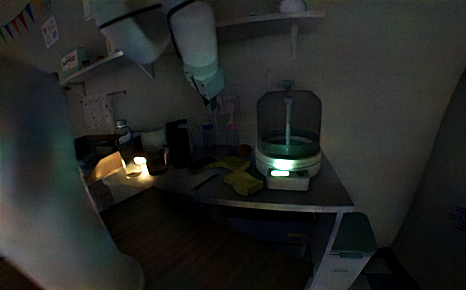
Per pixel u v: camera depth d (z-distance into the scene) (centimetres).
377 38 54.9
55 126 11.5
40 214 10.2
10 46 130.3
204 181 52.9
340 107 70.1
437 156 57.0
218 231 30.9
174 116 95.4
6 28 121.3
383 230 80.8
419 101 56.3
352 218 71.7
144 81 93.7
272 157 49.1
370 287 70.6
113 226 32.2
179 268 23.3
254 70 75.8
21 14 108.7
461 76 48.9
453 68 48.9
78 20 93.4
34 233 10.0
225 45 75.5
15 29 118.6
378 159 71.1
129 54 24.2
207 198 46.3
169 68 86.9
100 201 61.2
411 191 69.0
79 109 120.3
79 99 116.7
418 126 59.5
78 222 13.3
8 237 9.3
